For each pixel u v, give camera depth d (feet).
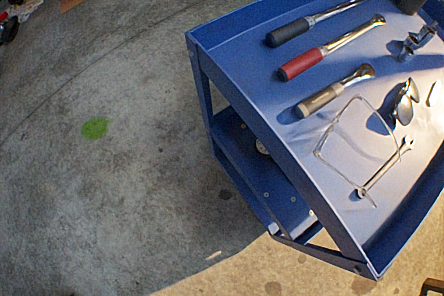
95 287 3.281
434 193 0.895
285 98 1.210
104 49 4.507
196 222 3.571
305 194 1.021
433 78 1.269
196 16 4.668
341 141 1.145
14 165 3.856
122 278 3.336
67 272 3.332
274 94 1.217
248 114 1.065
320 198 0.892
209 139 2.602
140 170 3.793
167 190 3.704
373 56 1.298
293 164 0.947
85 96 4.200
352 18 1.392
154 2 4.862
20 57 4.672
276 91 1.221
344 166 1.111
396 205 1.050
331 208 0.851
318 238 3.465
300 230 2.134
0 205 3.628
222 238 3.503
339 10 1.306
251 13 1.210
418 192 1.055
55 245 3.453
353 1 1.322
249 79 1.242
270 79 1.241
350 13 1.407
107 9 4.893
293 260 3.390
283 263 3.383
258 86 1.230
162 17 4.695
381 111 1.191
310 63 1.183
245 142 2.365
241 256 3.427
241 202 3.640
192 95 4.128
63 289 3.244
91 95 4.200
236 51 1.294
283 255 3.415
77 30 4.749
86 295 3.236
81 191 3.709
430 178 1.048
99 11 4.894
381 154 1.124
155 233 3.530
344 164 1.114
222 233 3.523
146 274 3.360
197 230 3.539
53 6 5.176
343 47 1.311
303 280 3.299
